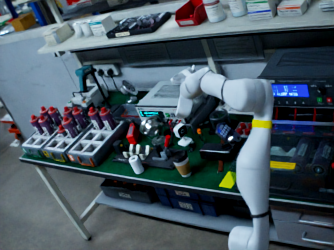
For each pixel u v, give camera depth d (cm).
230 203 228.8
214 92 119.8
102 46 208.9
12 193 357.1
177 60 219.9
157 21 195.2
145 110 197.2
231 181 154.4
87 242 270.8
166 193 233.7
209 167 166.2
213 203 218.2
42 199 332.7
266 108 105.8
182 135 183.2
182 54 215.3
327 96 147.0
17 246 291.1
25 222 313.4
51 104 325.8
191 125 188.0
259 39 185.1
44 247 280.5
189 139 186.5
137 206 254.6
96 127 212.5
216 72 210.7
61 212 309.0
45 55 287.8
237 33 162.6
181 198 230.5
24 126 377.2
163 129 193.6
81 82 222.0
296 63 158.0
